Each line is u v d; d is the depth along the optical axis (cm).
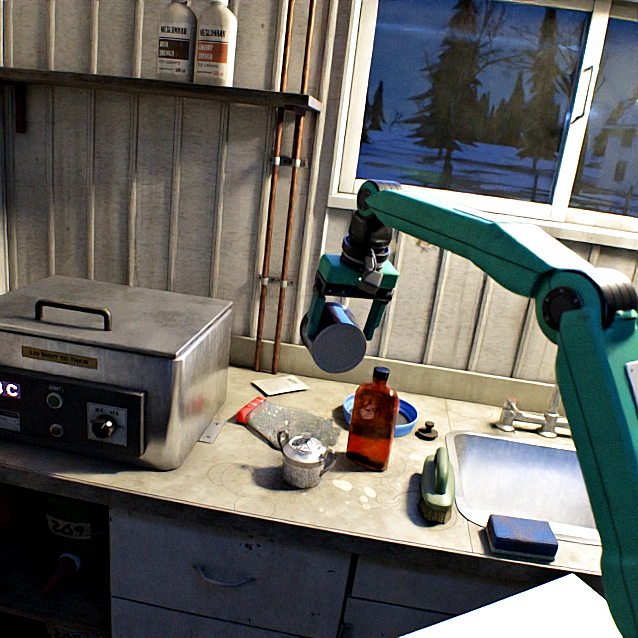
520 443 134.3
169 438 104.4
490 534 96.5
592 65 134.3
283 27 134.2
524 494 137.2
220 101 141.6
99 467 105.2
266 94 118.5
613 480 47.6
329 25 132.6
